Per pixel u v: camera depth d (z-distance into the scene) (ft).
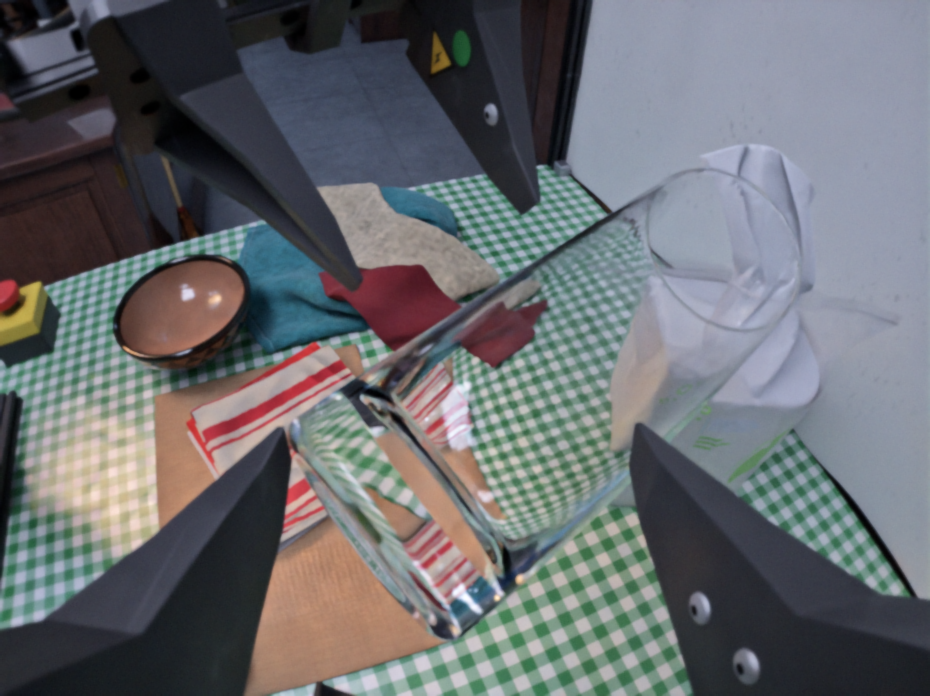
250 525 0.292
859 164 1.171
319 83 9.103
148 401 1.570
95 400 1.553
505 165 0.476
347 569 1.282
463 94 0.495
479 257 1.937
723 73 1.490
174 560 0.228
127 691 0.170
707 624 0.275
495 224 2.233
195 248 2.058
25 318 1.536
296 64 9.808
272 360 1.707
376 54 10.184
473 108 0.488
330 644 1.158
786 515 1.439
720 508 0.279
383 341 1.717
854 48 1.044
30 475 1.353
